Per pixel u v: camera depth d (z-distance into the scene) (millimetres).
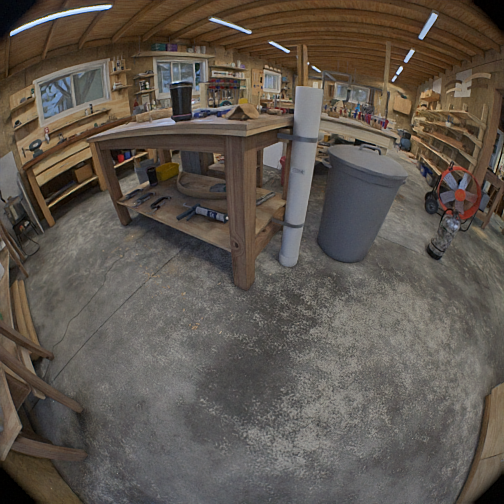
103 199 2073
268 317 1020
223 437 583
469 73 965
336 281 1193
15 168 1153
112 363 762
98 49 1293
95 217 1761
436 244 1274
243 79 4320
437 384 626
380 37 1789
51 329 809
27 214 1454
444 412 491
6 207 1047
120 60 1697
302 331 957
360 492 324
